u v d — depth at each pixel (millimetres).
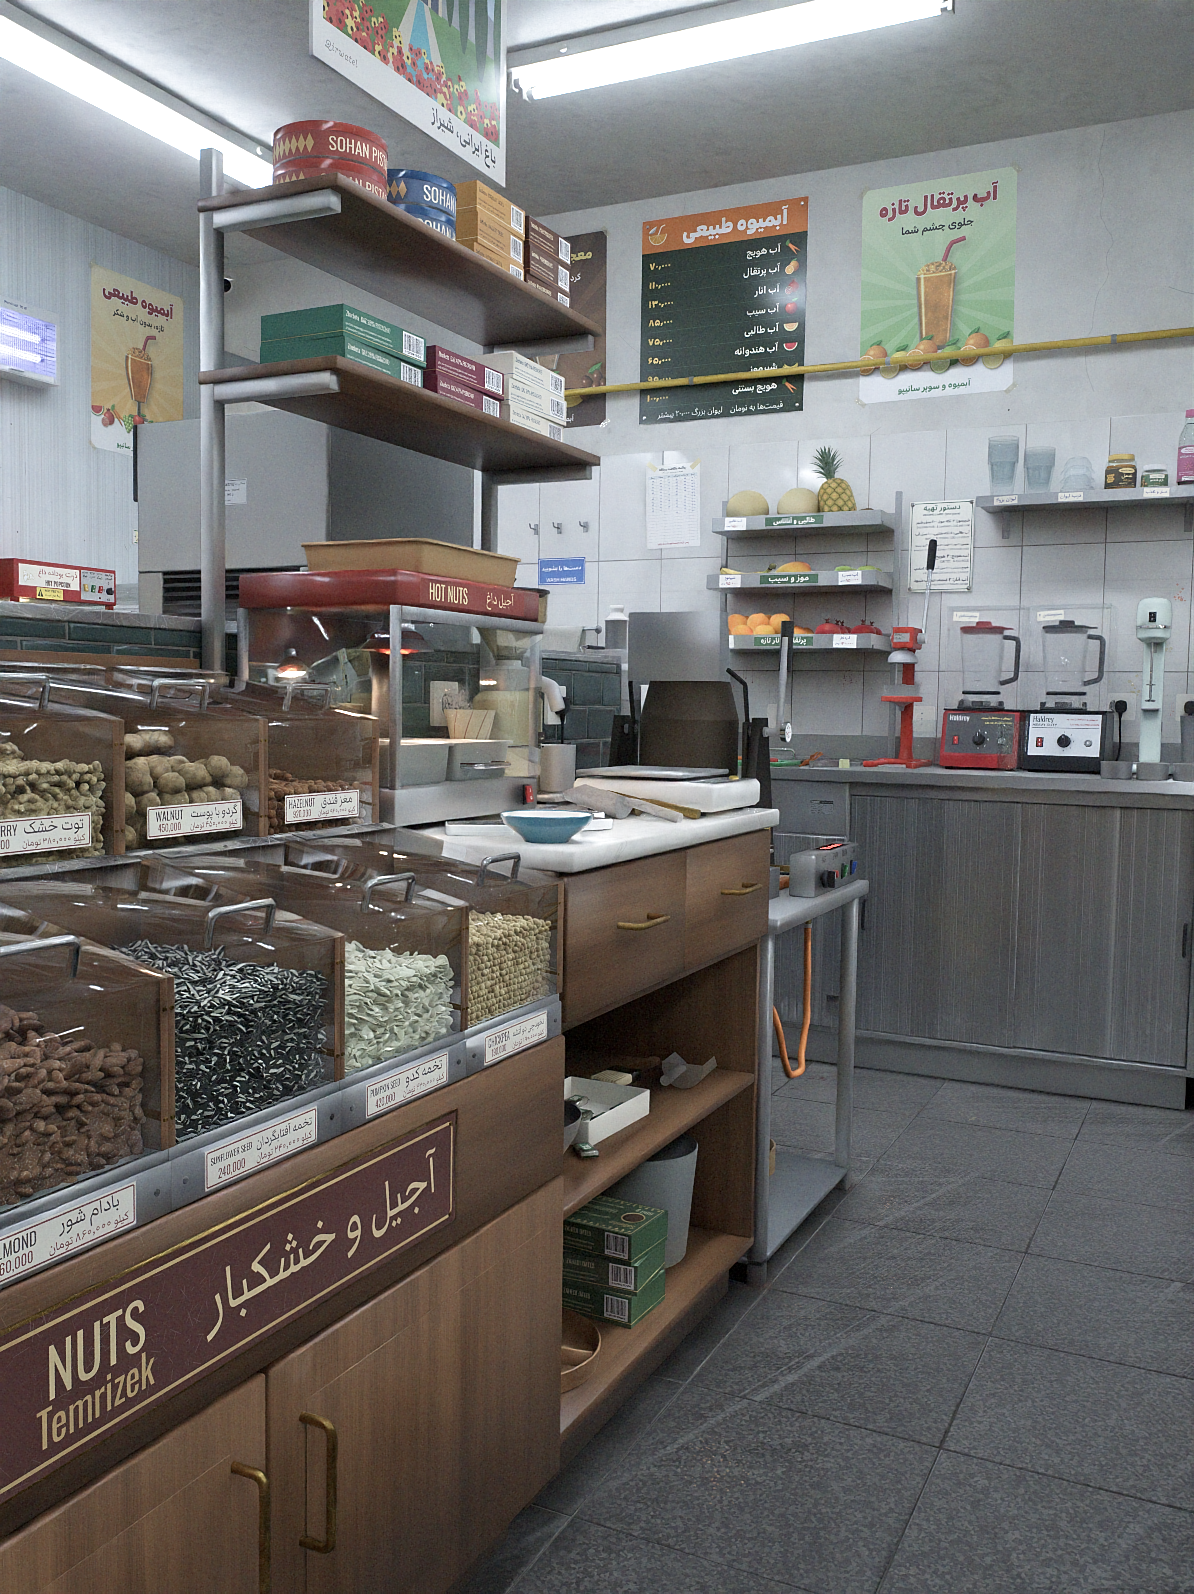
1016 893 3845
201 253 1929
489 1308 1565
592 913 1791
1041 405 4326
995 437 4389
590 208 4985
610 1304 2138
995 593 4416
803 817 4086
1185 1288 2560
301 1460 1261
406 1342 1410
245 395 1908
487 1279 1557
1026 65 3829
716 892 2202
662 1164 2312
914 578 4522
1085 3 3488
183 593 2548
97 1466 1036
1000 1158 3286
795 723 4740
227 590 2763
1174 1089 3713
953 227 4414
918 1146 3368
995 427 4387
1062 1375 2219
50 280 5060
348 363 1854
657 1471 1923
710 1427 2042
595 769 2363
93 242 5235
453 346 5275
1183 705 4182
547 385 2447
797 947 4115
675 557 4906
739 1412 2086
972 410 4421
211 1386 1148
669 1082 2267
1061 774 3924
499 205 2292
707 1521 1807
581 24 3635
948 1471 1935
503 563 2139
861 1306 2462
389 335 2000
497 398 2285
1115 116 4149
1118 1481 1915
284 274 5615
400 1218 1391
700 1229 2532
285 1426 1238
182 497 2530
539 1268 1673
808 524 4458
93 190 4882
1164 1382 2201
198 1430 1133
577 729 3080
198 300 5756
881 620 4586
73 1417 1009
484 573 2092
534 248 2403
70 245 5137
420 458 2641
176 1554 1114
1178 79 3900
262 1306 1199
